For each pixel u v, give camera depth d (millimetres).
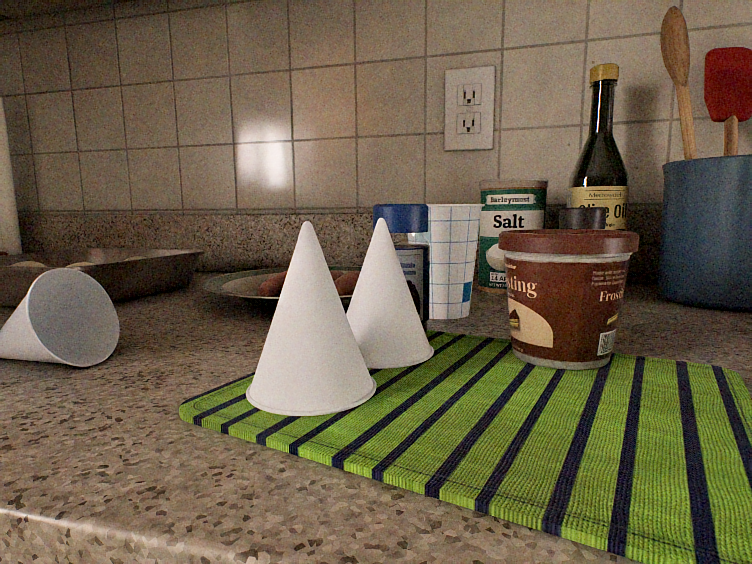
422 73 716
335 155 771
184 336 417
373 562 148
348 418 240
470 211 449
